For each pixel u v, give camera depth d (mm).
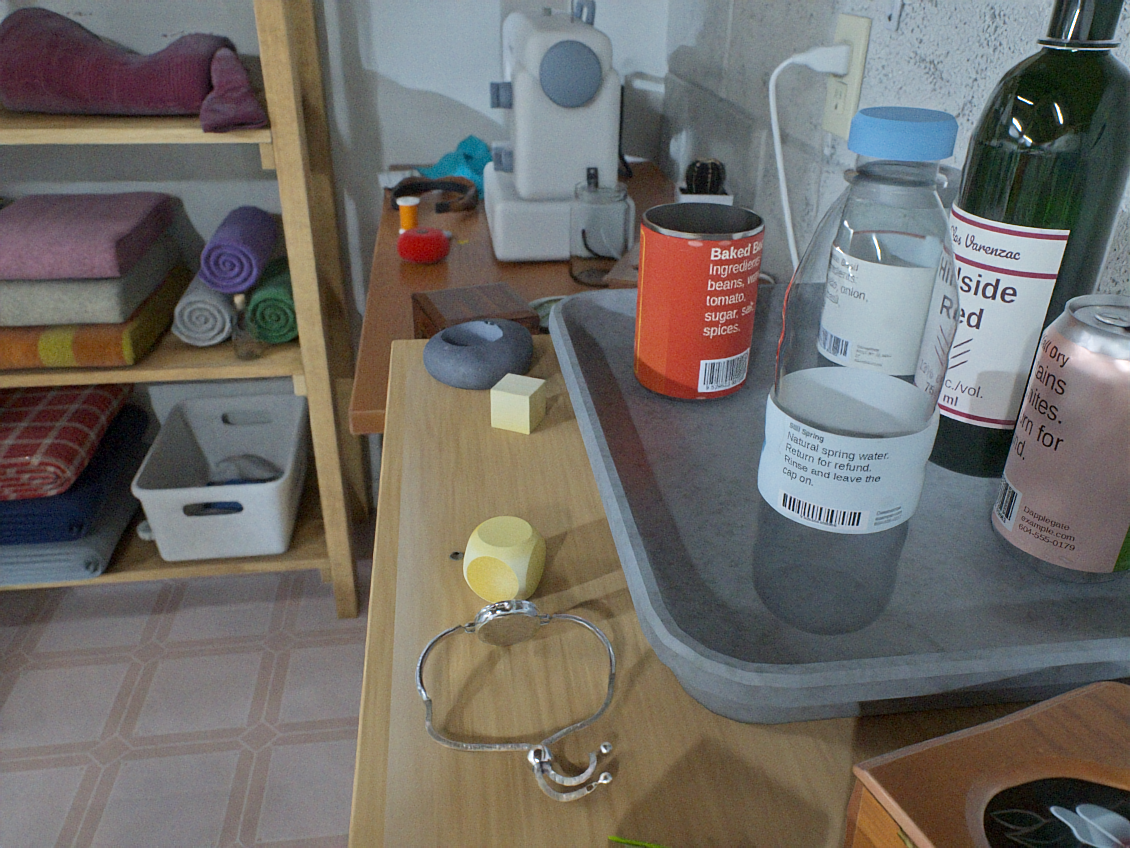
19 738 1441
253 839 1286
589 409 493
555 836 305
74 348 1383
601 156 1110
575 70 1036
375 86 1624
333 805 1337
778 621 398
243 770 1391
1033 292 449
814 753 338
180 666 1584
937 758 270
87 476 1566
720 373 571
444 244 1168
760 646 384
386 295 1072
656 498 484
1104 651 332
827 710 340
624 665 377
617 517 404
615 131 1103
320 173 1618
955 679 325
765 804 318
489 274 1144
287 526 1622
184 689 1537
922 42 794
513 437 547
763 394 596
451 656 380
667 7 1628
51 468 1463
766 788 324
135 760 1405
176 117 1339
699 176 1177
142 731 1456
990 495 492
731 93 1310
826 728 349
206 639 1645
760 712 338
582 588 421
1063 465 397
